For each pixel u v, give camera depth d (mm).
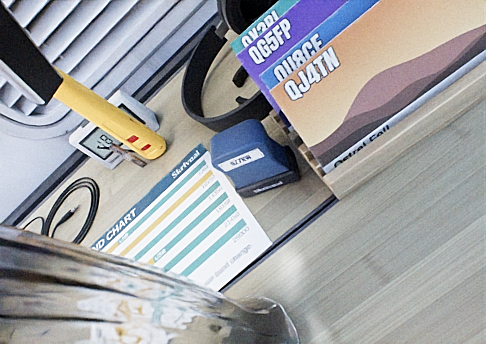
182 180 294
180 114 352
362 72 155
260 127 188
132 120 295
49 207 424
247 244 221
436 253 158
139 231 294
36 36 343
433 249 160
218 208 253
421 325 148
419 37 152
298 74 146
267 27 188
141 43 397
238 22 309
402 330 151
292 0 182
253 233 223
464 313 142
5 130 391
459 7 148
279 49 183
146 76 442
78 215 371
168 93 390
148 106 403
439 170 176
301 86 151
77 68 389
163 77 440
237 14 303
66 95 245
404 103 174
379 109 172
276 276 199
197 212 264
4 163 431
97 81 402
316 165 188
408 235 169
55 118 408
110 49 385
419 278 157
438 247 159
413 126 168
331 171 180
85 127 334
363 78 157
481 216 155
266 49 181
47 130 416
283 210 219
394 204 180
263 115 258
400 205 178
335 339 165
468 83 161
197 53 332
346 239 186
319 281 183
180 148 321
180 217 272
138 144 311
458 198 164
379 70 157
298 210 213
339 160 187
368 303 164
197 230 254
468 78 162
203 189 273
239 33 321
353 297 169
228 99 316
